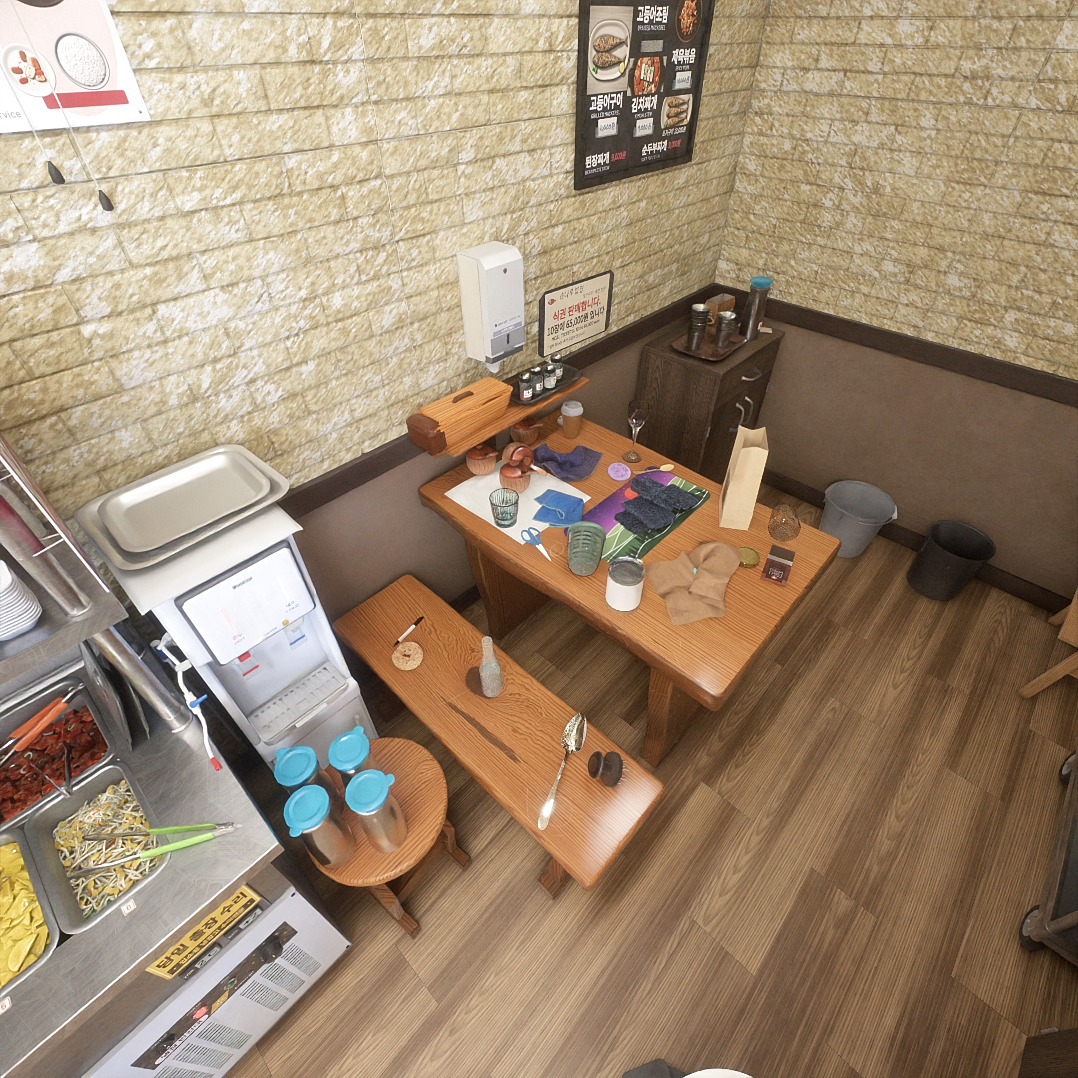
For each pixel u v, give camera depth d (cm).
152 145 95.4
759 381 254.9
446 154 135.2
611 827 131.7
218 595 99.9
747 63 204.6
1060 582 226.4
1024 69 165.2
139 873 94.9
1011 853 166.0
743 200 235.7
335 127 114.7
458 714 152.9
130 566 94.3
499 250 150.2
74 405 104.8
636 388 255.2
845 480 267.0
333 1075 130.9
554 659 215.8
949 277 201.7
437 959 147.0
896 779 182.1
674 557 153.9
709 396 228.2
